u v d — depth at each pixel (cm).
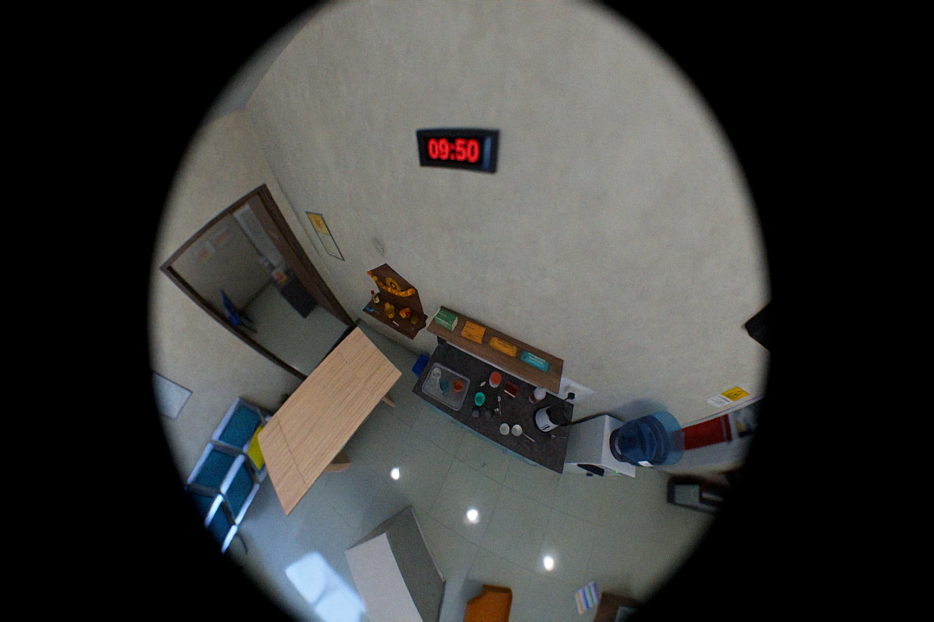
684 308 42.6
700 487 88.0
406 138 54.1
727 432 81.1
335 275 194.2
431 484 159.8
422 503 149.3
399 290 134.6
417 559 99.9
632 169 31.6
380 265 125.3
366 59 36.5
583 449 114.2
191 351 78.8
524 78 30.1
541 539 125.2
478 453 176.4
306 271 184.6
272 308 304.9
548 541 123.2
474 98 38.0
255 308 307.9
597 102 26.6
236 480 105.3
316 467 107.0
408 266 109.2
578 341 81.5
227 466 103.8
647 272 44.8
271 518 119.0
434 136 47.5
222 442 103.8
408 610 59.8
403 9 24.0
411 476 163.7
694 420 67.0
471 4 20.9
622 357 72.5
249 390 135.6
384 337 261.5
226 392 111.8
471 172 54.1
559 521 132.5
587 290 61.8
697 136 17.9
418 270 107.0
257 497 127.8
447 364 147.0
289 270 258.8
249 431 129.6
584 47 20.0
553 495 147.4
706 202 24.0
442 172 58.4
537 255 63.6
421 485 159.0
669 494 118.2
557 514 136.5
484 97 36.9
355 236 114.9
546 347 97.3
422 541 124.5
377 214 89.4
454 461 172.4
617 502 131.9
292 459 107.5
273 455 106.5
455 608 93.3
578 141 34.5
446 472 166.4
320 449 114.9
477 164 48.6
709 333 40.1
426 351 210.5
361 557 76.3
